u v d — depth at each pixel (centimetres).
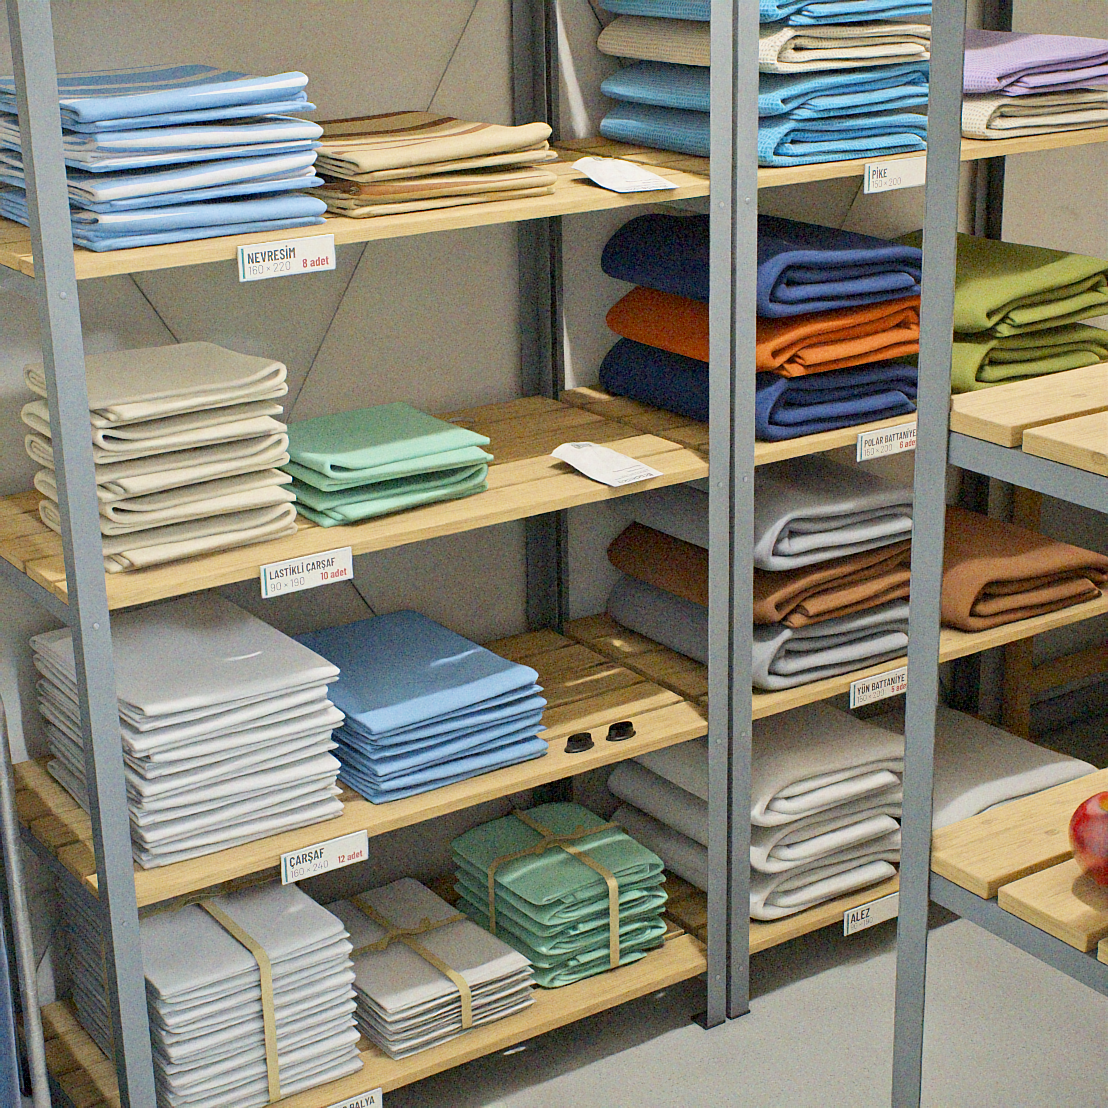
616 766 368.6
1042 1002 332.1
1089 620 431.0
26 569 262.4
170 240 246.8
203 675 274.7
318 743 279.9
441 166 264.9
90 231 244.2
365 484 281.3
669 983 319.6
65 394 239.3
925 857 182.7
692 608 334.5
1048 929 172.0
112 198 241.3
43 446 269.3
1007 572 343.9
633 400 331.5
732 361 294.7
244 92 247.0
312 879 338.3
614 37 315.2
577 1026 328.2
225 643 286.6
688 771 338.4
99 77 267.9
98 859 260.3
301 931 287.1
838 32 293.5
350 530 271.6
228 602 299.7
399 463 276.2
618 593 347.0
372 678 299.2
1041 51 324.3
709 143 300.9
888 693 328.8
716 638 305.8
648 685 324.2
